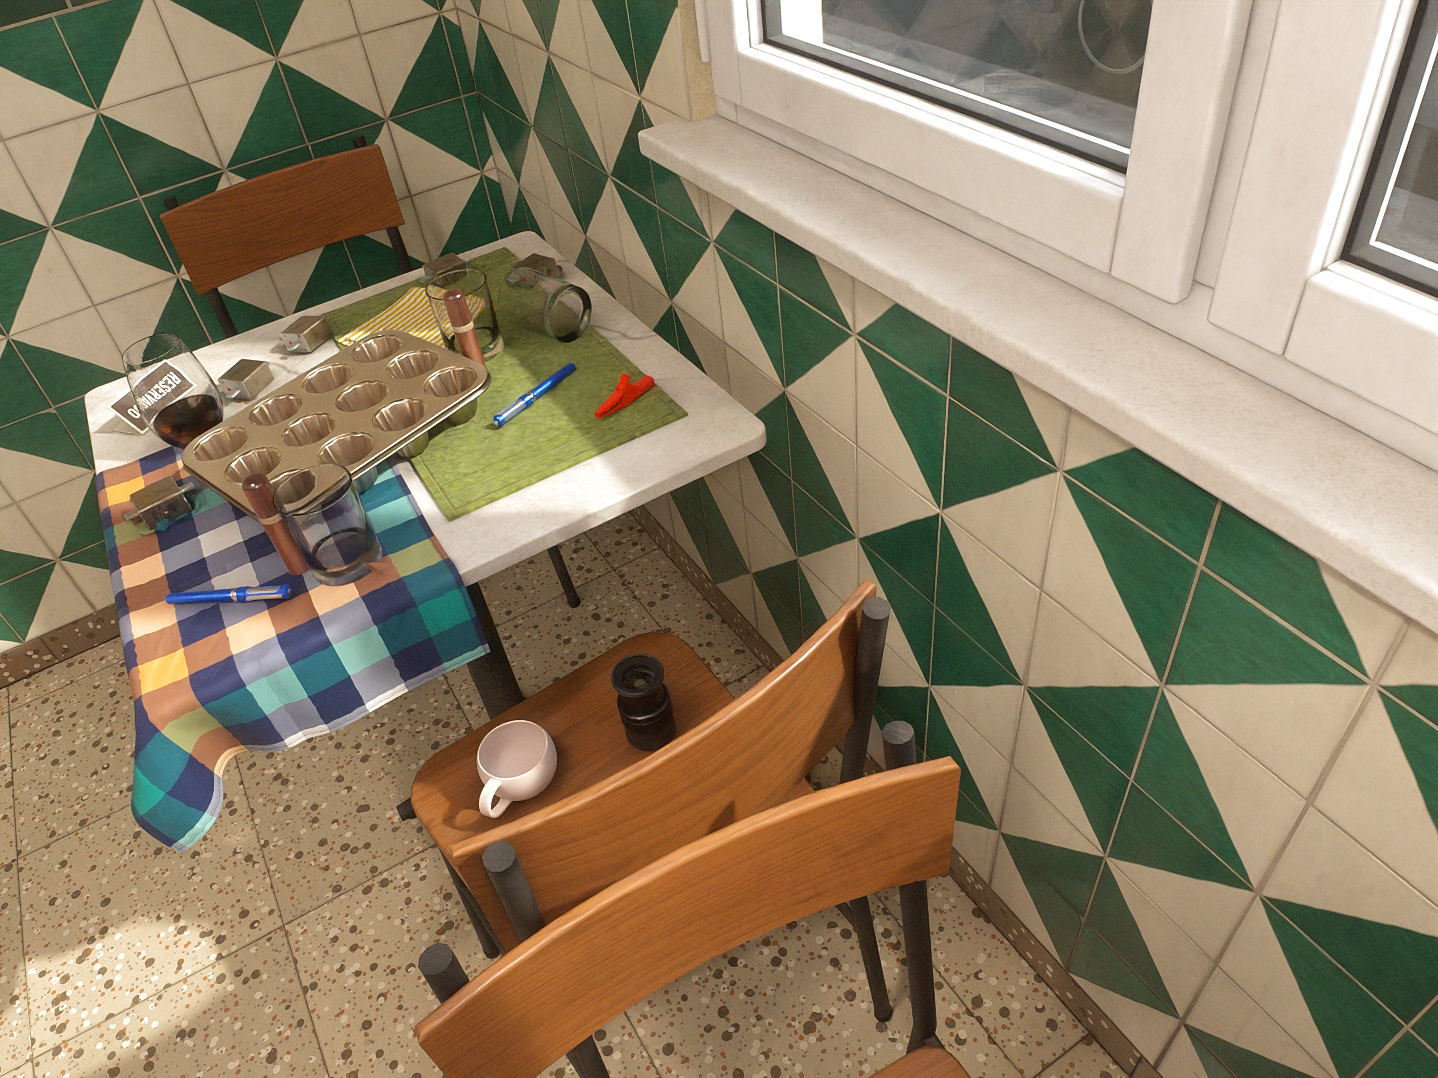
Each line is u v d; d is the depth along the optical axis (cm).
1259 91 59.5
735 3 101.7
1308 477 61.2
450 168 189.9
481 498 106.8
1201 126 61.7
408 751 176.0
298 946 150.2
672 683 123.1
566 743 118.0
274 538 97.5
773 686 73.1
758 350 128.5
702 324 140.4
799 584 150.9
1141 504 79.6
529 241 153.8
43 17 143.7
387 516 106.7
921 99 88.4
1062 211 75.2
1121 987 116.3
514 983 60.0
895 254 88.0
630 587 200.8
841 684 81.5
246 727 95.0
